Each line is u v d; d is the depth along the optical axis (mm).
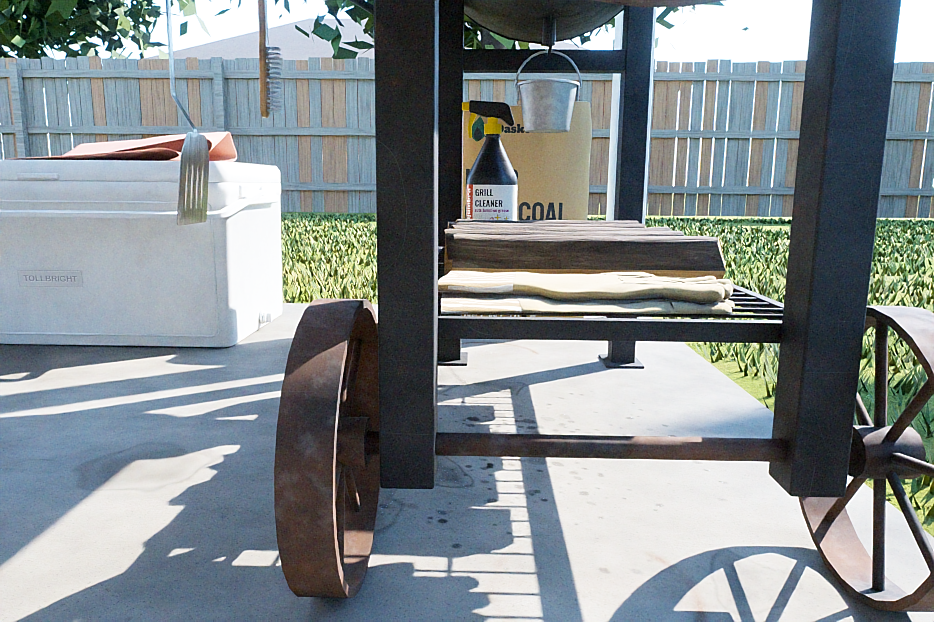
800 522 773
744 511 798
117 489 841
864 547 690
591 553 704
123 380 1303
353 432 621
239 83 8119
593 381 1325
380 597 626
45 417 1095
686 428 1071
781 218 8351
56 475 879
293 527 512
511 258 853
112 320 1554
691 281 763
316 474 506
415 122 564
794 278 608
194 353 1514
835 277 576
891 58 545
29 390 1236
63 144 8298
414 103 561
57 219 1513
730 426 1082
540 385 1295
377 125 565
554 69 1350
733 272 3025
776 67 7919
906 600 552
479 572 668
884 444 607
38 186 1499
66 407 1144
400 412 608
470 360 1475
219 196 1497
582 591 638
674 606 616
